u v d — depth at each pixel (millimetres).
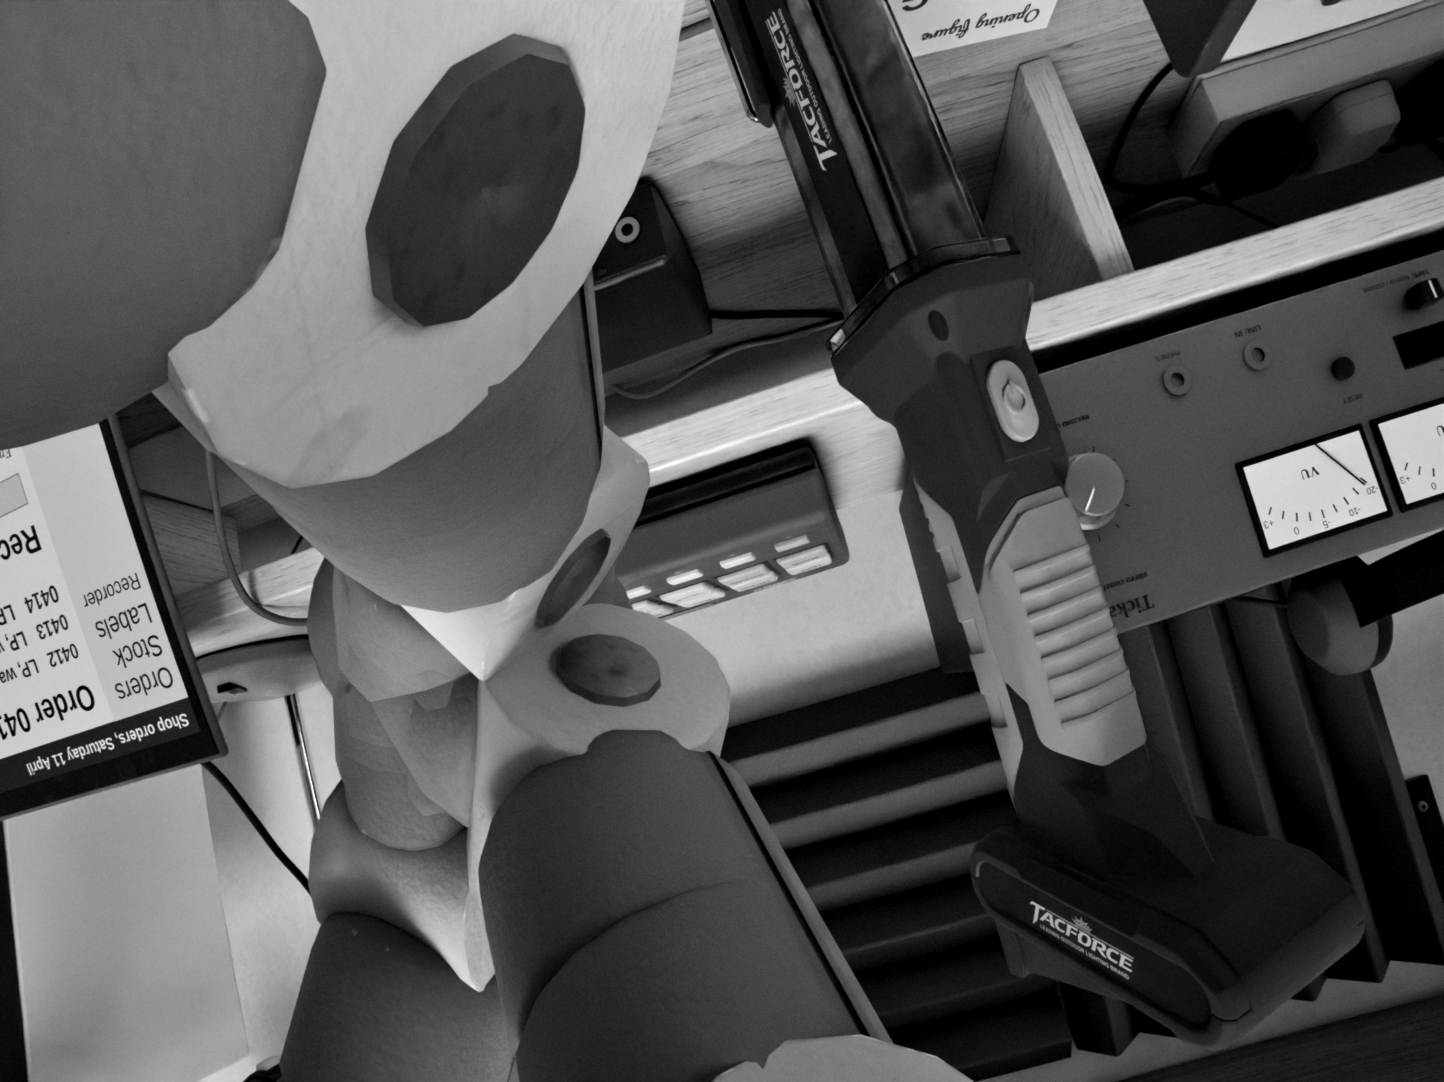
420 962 57
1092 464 361
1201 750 622
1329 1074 524
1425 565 405
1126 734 207
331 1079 54
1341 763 595
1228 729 602
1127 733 208
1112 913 189
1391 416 354
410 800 59
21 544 423
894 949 631
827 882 639
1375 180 661
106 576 416
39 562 423
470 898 57
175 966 600
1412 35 439
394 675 55
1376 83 447
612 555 59
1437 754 595
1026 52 417
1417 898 554
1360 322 363
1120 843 197
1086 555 216
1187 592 363
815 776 677
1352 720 586
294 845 774
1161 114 502
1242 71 456
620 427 765
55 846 543
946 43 395
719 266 560
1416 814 586
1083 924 198
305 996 58
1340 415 360
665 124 408
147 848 609
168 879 617
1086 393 383
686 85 385
